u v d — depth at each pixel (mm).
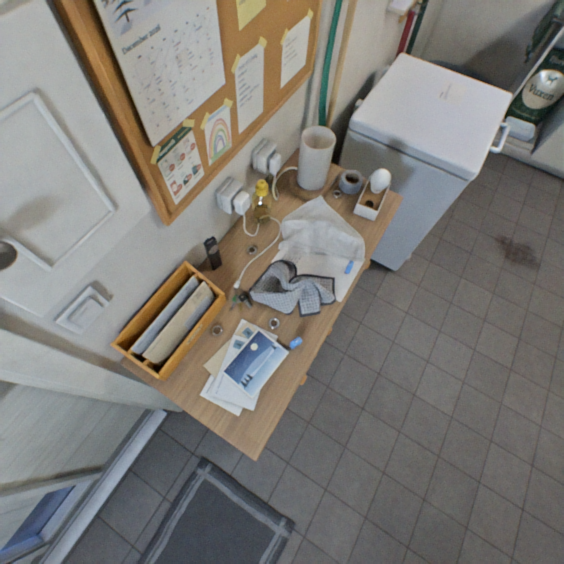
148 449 1483
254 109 760
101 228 441
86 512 1365
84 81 324
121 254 622
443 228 2090
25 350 516
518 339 1778
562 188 2280
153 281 772
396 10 1257
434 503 1430
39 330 537
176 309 795
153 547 1315
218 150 713
